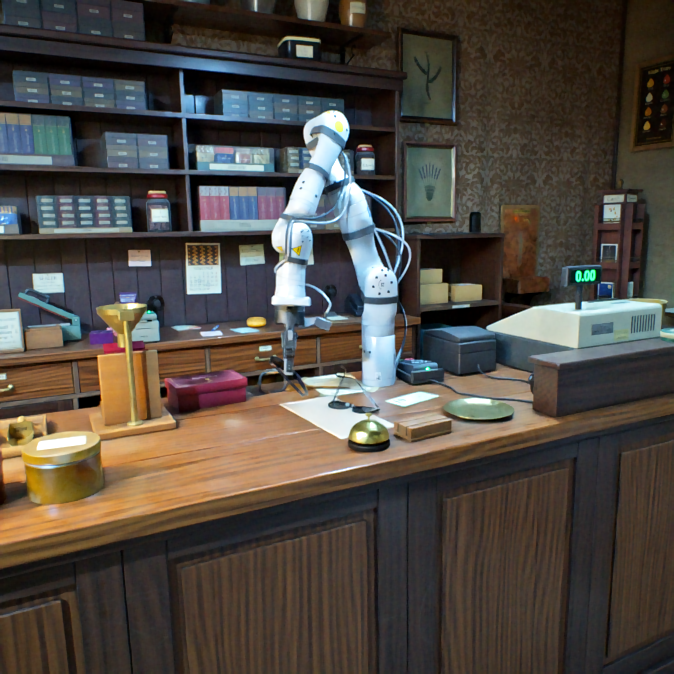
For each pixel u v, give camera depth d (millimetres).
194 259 2947
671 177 3819
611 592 1572
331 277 3300
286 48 2801
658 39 3809
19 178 2563
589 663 1565
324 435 1275
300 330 2793
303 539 1117
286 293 1437
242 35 2912
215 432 1307
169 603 1014
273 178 2911
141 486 1034
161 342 2517
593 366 1397
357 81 2911
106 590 962
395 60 3301
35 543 870
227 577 1059
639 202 4038
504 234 3321
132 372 1291
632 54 3980
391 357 1662
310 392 1618
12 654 915
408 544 1230
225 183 2960
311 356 2867
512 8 3596
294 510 1096
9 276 2602
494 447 1248
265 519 1072
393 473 1140
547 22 3724
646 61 3874
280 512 1084
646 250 4026
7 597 897
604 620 1565
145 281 2861
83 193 2682
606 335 1672
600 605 1548
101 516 927
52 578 922
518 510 1362
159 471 1098
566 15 3785
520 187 3832
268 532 1079
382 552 1202
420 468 1168
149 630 1005
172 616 1032
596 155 4084
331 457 1151
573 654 1529
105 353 1303
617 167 4164
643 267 4058
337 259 3300
